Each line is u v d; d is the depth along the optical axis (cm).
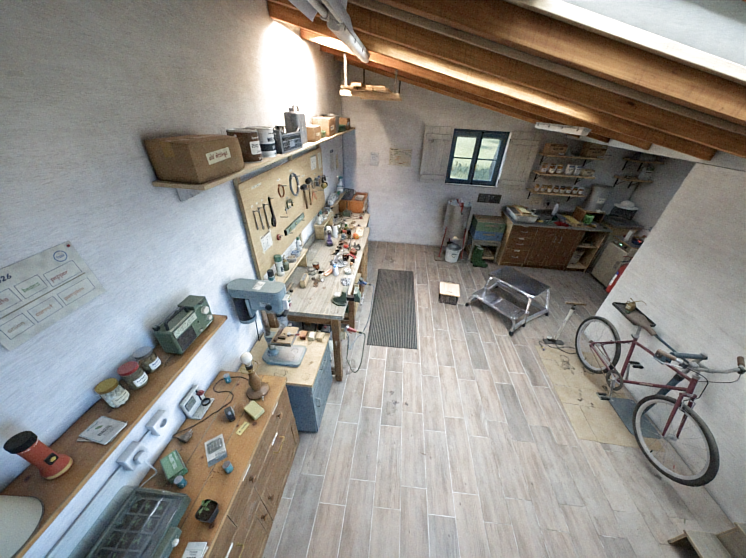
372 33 149.8
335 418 245.1
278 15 200.1
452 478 210.1
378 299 398.3
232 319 187.2
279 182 231.0
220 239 167.0
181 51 127.3
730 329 206.0
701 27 90.2
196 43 135.7
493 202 504.6
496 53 150.0
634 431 231.8
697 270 231.6
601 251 481.7
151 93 114.3
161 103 119.3
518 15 92.0
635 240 428.7
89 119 92.9
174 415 142.5
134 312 115.2
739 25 89.3
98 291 99.8
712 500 207.4
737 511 193.5
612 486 211.4
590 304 416.4
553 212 492.1
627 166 448.9
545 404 268.1
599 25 89.2
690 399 190.5
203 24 139.1
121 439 93.3
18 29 74.7
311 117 307.1
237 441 142.2
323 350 218.0
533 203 500.5
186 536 110.8
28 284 80.9
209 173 122.1
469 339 338.8
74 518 99.3
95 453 88.4
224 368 183.0
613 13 90.0
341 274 282.4
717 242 219.2
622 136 282.8
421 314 375.0
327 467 211.9
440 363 304.4
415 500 197.1
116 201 103.9
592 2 89.0
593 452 232.1
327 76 353.0
